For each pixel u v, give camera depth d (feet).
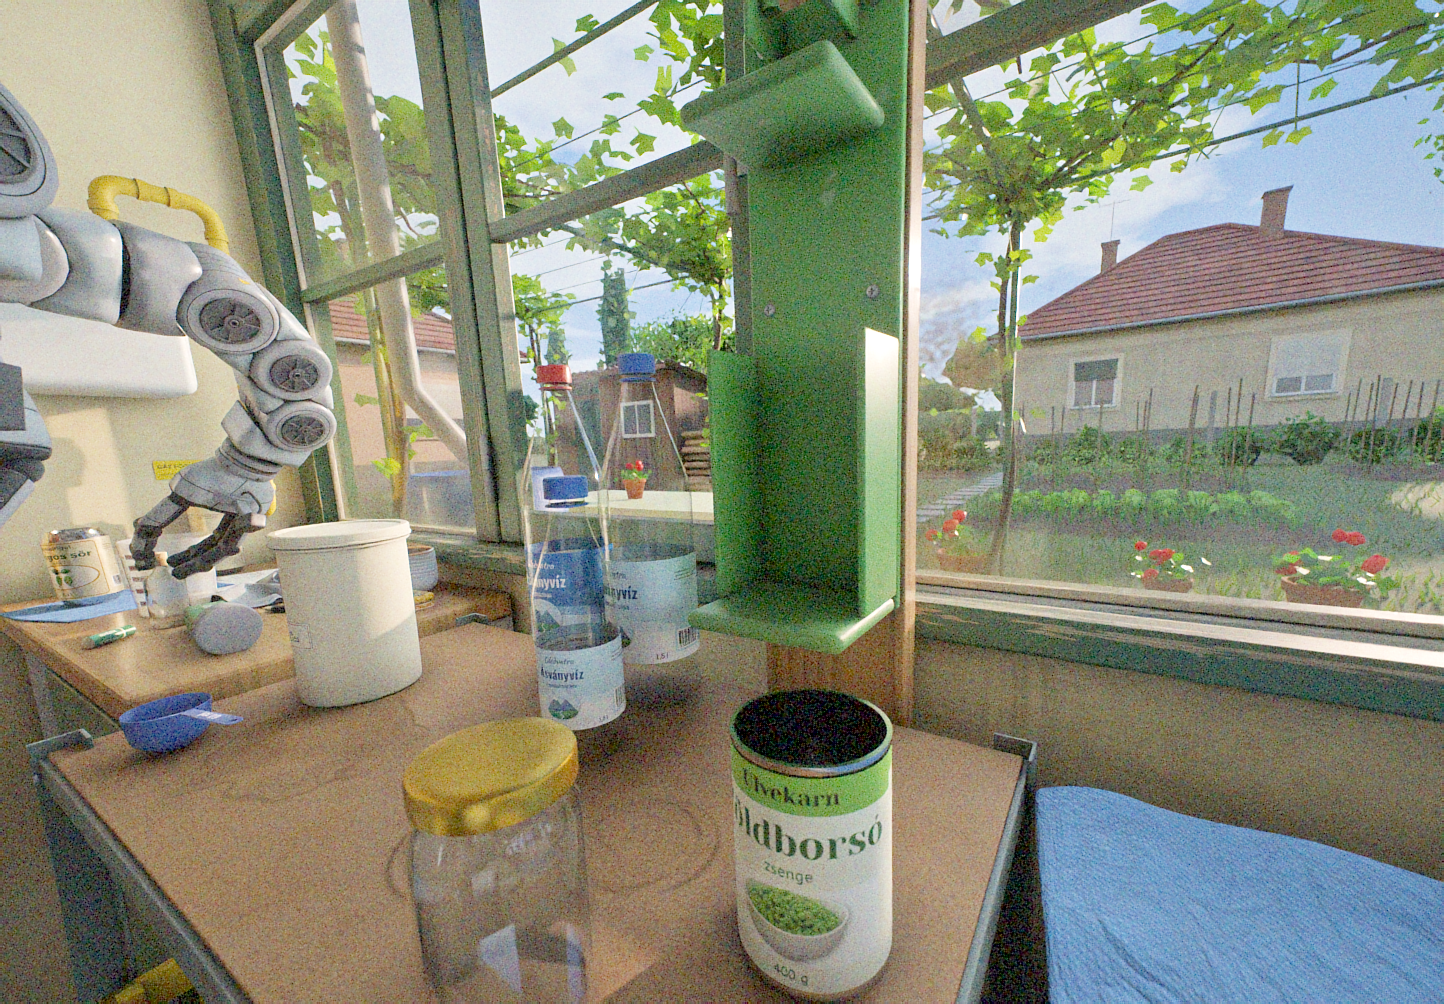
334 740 1.667
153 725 1.595
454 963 0.936
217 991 0.958
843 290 1.495
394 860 1.172
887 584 1.472
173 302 1.801
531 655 2.255
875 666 1.650
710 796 1.323
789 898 0.827
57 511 3.384
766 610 1.452
